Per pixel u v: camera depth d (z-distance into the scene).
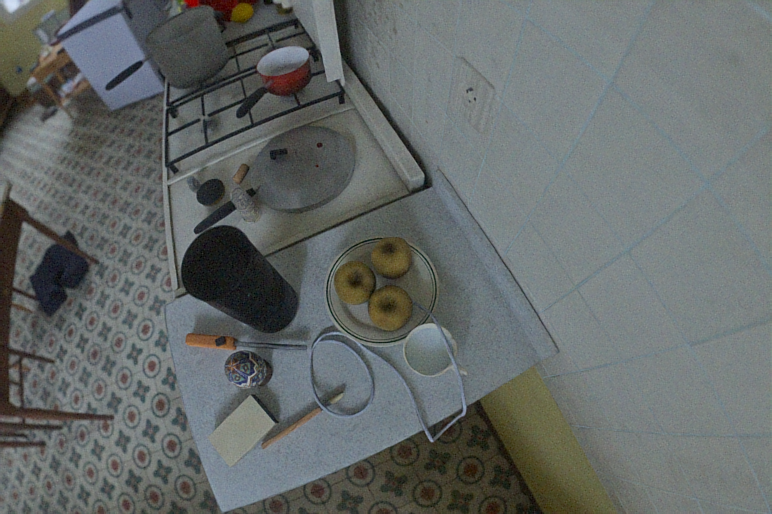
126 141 1.899
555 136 0.305
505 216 0.467
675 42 0.152
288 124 0.769
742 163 0.145
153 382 1.202
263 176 0.651
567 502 0.666
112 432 1.062
